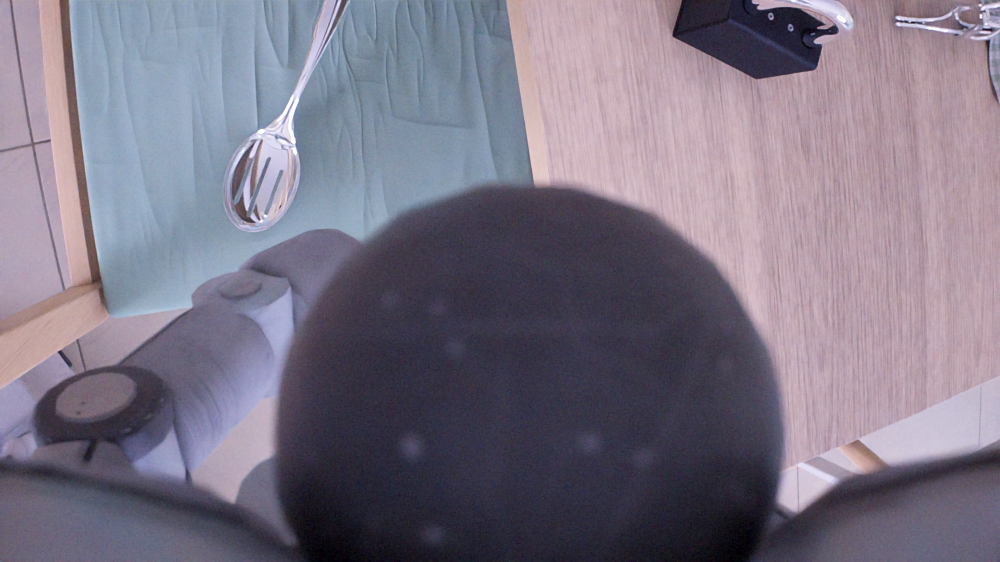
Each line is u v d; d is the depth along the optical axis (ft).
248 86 1.946
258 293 0.319
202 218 1.965
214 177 1.957
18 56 2.956
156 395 0.243
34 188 3.064
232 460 3.544
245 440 3.553
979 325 1.744
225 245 1.997
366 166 2.090
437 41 2.106
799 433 1.571
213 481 3.525
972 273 1.707
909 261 1.619
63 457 0.208
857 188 1.533
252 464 3.580
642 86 1.326
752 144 1.424
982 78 1.638
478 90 2.172
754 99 1.412
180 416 0.256
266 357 0.305
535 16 1.240
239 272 0.338
